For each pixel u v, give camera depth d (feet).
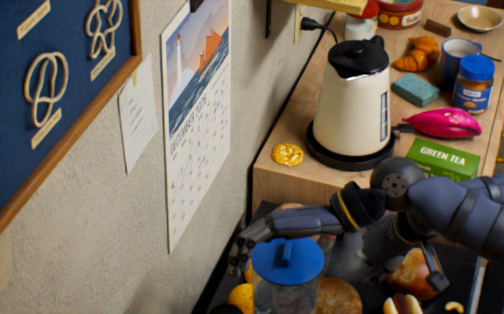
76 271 4.032
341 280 5.599
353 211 4.172
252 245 4.227
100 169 4.057
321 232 4.212
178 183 5.050
